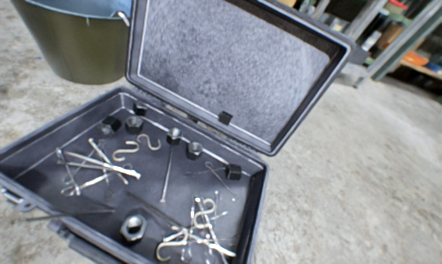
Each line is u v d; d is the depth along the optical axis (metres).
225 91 0.523
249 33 0.442
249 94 0.508
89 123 0.498
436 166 1.037
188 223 0.425
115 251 0.298
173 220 0.419
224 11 0.436
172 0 0.458
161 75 0.558
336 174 0.722
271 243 0.464
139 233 0.351
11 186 0.312
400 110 1.506
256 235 0.385
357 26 1.126
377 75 1.830
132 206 0.412
